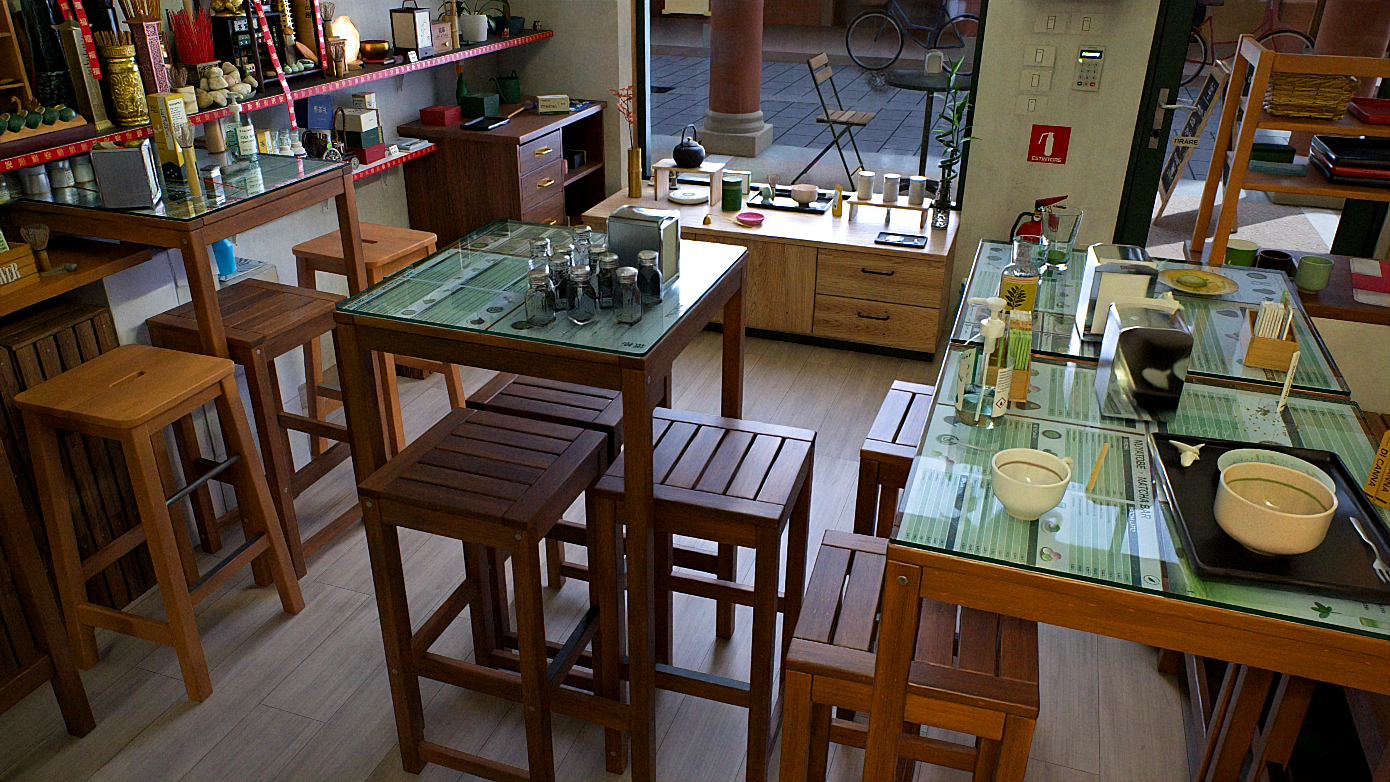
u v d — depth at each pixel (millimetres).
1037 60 3976
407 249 3182
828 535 1773
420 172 4148
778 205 4504
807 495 2152
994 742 1840
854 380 4074
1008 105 4090
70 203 2450
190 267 2402
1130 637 1153
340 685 2468
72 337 2448
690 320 1883
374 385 1945
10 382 2312
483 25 4173
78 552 2403
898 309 4128
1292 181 2196
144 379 2299
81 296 2593
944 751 1893
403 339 1835
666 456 2019
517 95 4548
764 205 4522
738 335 2251
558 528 2676
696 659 2567
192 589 2362
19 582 2115
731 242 4247
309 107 3375
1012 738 1432
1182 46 3834
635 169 4604
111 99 2554
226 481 2794
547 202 4277
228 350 2566
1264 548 1133
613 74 4583
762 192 4569
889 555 1208
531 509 1838
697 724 2364
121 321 2616
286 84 3054
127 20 2576
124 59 2523
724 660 2564
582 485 2032
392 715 2379
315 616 2703
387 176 4038
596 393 2273
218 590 2799
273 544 2595
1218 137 2432
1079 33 3892
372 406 1950
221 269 2992
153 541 2247
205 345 2493
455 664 2174
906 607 1233
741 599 2334
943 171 4186
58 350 2427
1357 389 2269
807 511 2171
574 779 2212
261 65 3230
